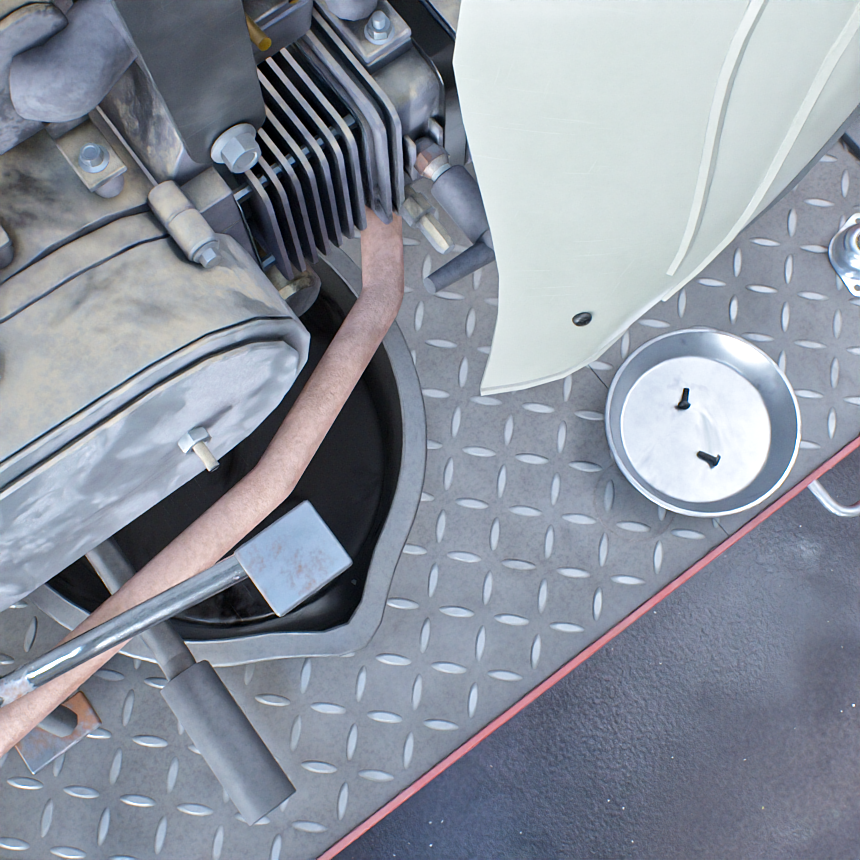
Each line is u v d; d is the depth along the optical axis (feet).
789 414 2.858
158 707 2.782
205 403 1.688
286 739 2.762
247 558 1.819
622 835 4.930
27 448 1.485
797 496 5.317
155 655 2.138
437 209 3.126
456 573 2.866
